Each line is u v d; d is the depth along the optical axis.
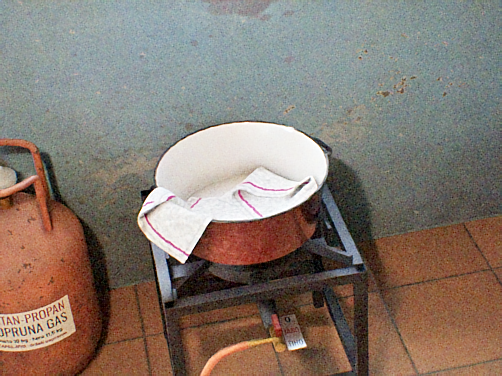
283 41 2.357
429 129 2.587
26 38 2.225
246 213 2.102
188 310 1.961
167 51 2.311
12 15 2.190
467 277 2.609
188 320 2.553
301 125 2.500
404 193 2.690
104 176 2.468
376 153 2.596
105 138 2.408
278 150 2.189
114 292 2.659
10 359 2.288
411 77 2.485
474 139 2.635
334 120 2.512
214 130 2.177
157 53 2.309
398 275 2.633
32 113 2.332
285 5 2.306
